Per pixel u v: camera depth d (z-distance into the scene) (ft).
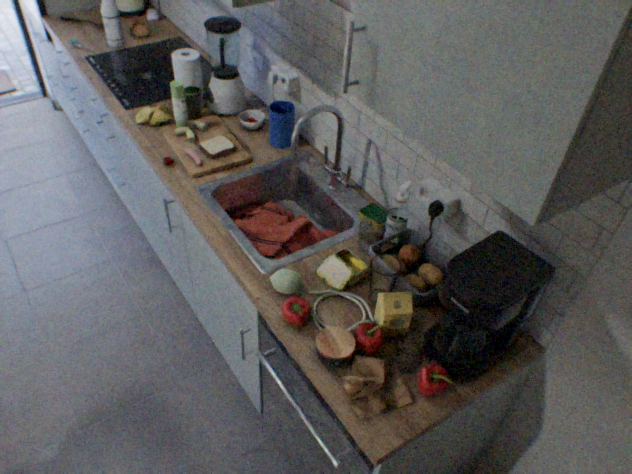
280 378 5.441
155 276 9.567
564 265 4.561
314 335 5.086
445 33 3.364
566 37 2.722
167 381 8.076
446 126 3.646
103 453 7.253
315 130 7.171
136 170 8.202
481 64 3.220
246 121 7.595
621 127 3.151
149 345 8.520
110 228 10.400
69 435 7.411
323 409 5.140
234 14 7.909
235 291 6.109
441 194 5.350
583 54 2.681
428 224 5.889
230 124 7.650
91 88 8.832
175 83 6.924
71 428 7.484
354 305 5.370
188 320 8.906
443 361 4.782
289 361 5.469
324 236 6.789
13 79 14.358
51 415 7.608
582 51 2.680
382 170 6.239
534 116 3.044
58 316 8.847
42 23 10.068
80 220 10.524
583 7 2.598
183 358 8.377
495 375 4.858
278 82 7.203
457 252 5.654
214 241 5.935
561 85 2.839
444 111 3.611
